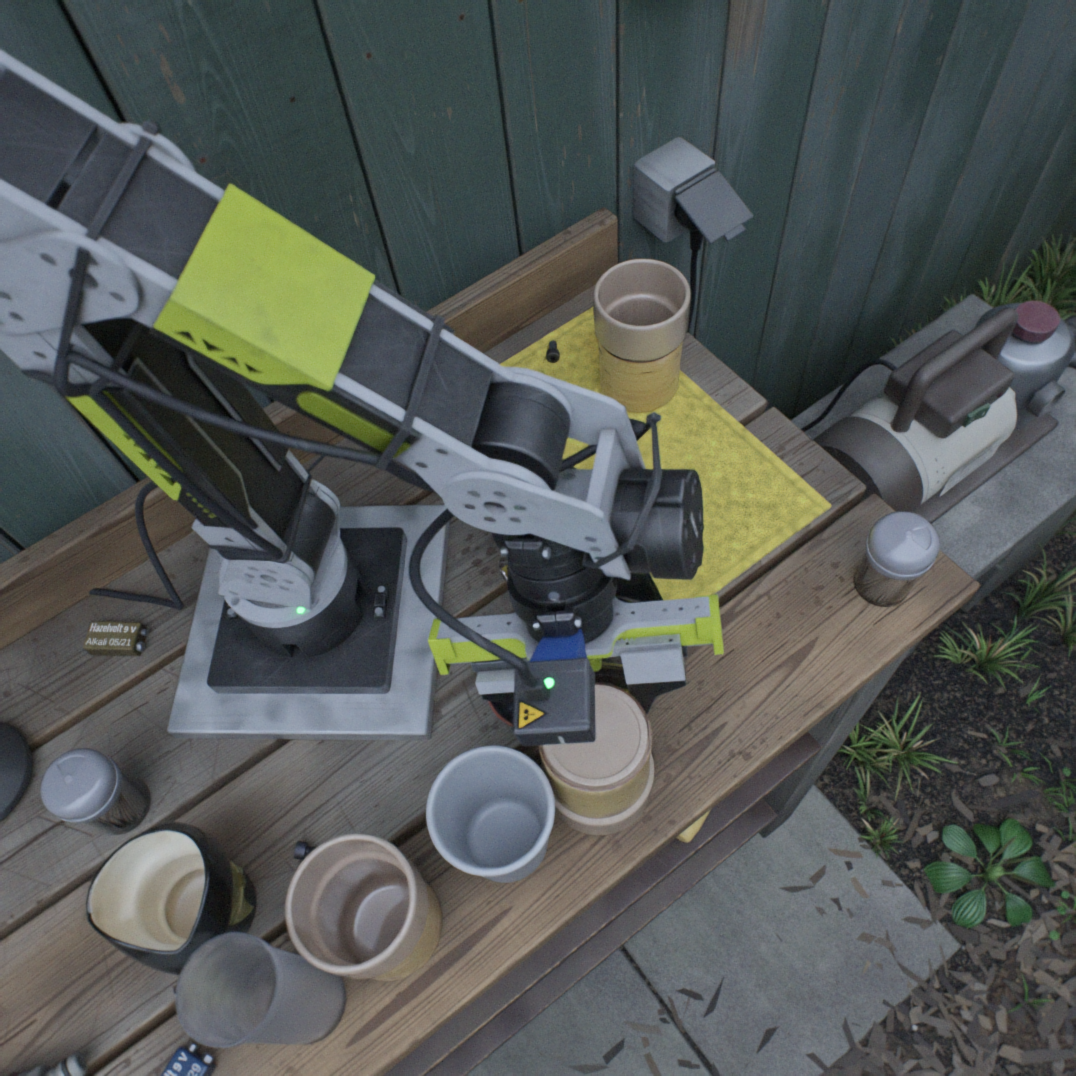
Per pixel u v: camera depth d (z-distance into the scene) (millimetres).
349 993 633
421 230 840
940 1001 1339
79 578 781
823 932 1396
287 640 691
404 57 707
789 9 931
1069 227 1911
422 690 717
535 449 460
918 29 1090
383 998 629
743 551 768
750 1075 1314
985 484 1294
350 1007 628
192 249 391
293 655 724
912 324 1751
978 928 1381
